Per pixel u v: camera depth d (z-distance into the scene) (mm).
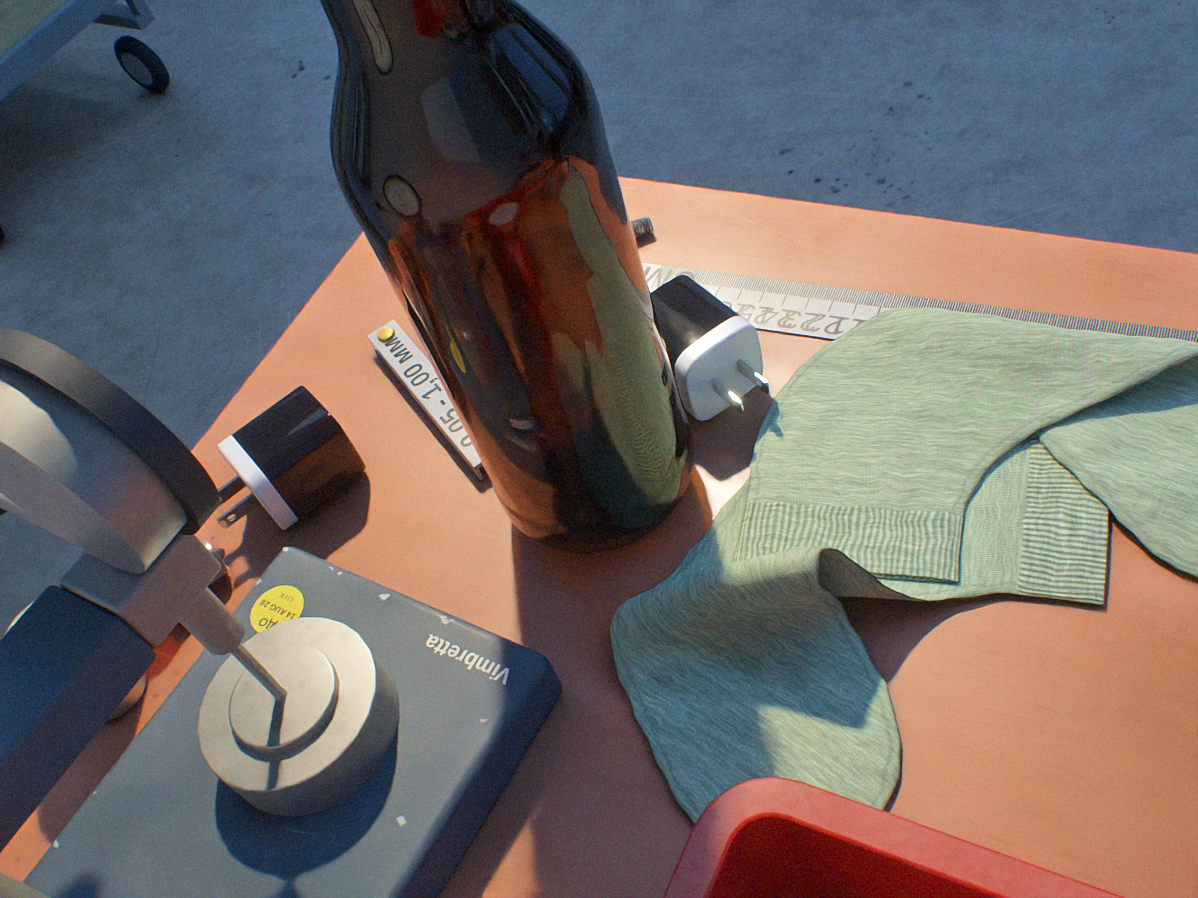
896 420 431
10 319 2071
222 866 363
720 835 308
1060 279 461
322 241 2001
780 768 363
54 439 252
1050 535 391
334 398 514
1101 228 1618
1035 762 350
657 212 540
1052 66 1845
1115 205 1638
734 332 433
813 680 378
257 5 2565
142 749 395
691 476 444
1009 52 1889
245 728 363
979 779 351
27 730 273
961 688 369
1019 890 283
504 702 375
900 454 421
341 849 357
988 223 1672
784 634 389
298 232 2032
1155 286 448
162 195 2199
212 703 376
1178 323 435
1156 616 369
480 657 387
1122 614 372
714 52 2073
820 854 313
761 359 452
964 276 473
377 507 470
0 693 281
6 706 278
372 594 413
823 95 1931
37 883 374
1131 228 1605
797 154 1857
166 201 2184
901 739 364
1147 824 333
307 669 371
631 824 367
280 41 2447
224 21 2556
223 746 365
